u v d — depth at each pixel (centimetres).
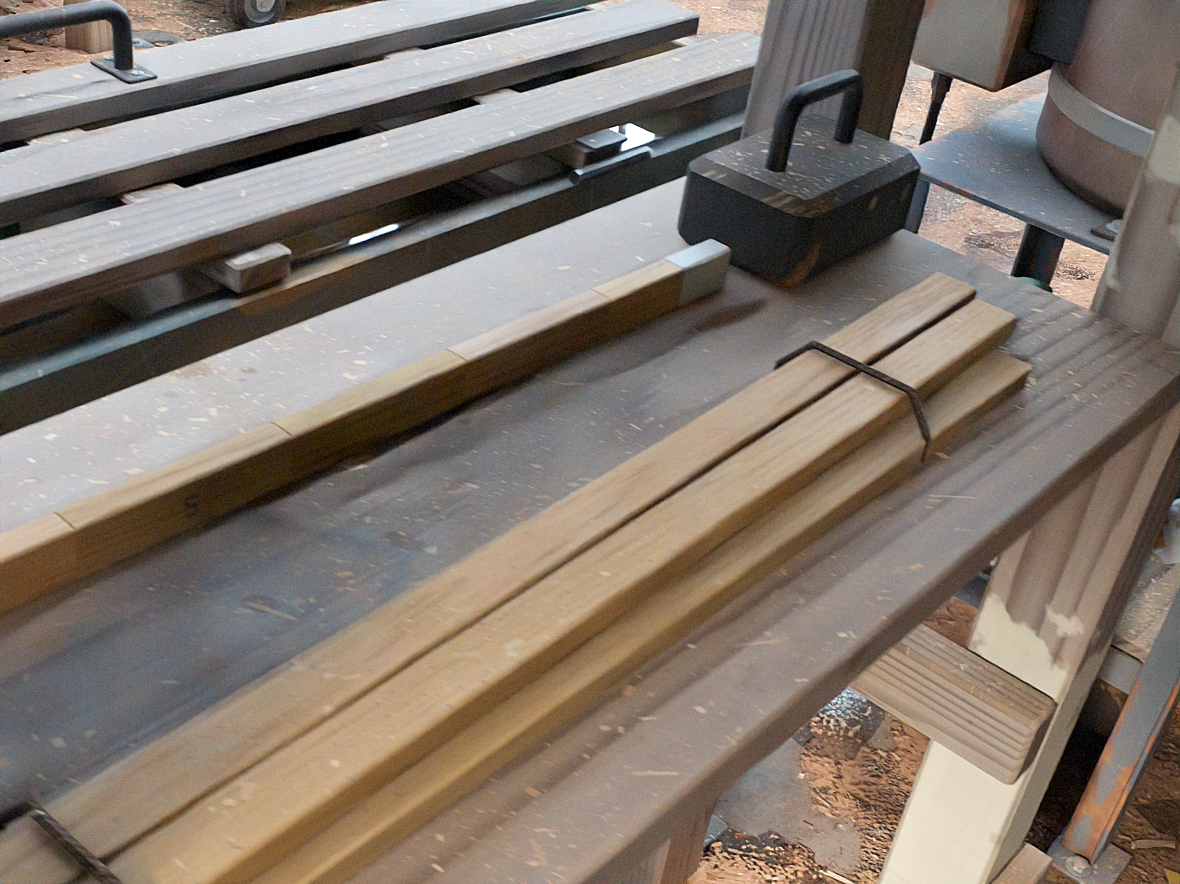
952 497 56.0
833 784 125.4
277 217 65.4
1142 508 73.2
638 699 44.8
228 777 37.1
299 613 46.1
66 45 237.5
